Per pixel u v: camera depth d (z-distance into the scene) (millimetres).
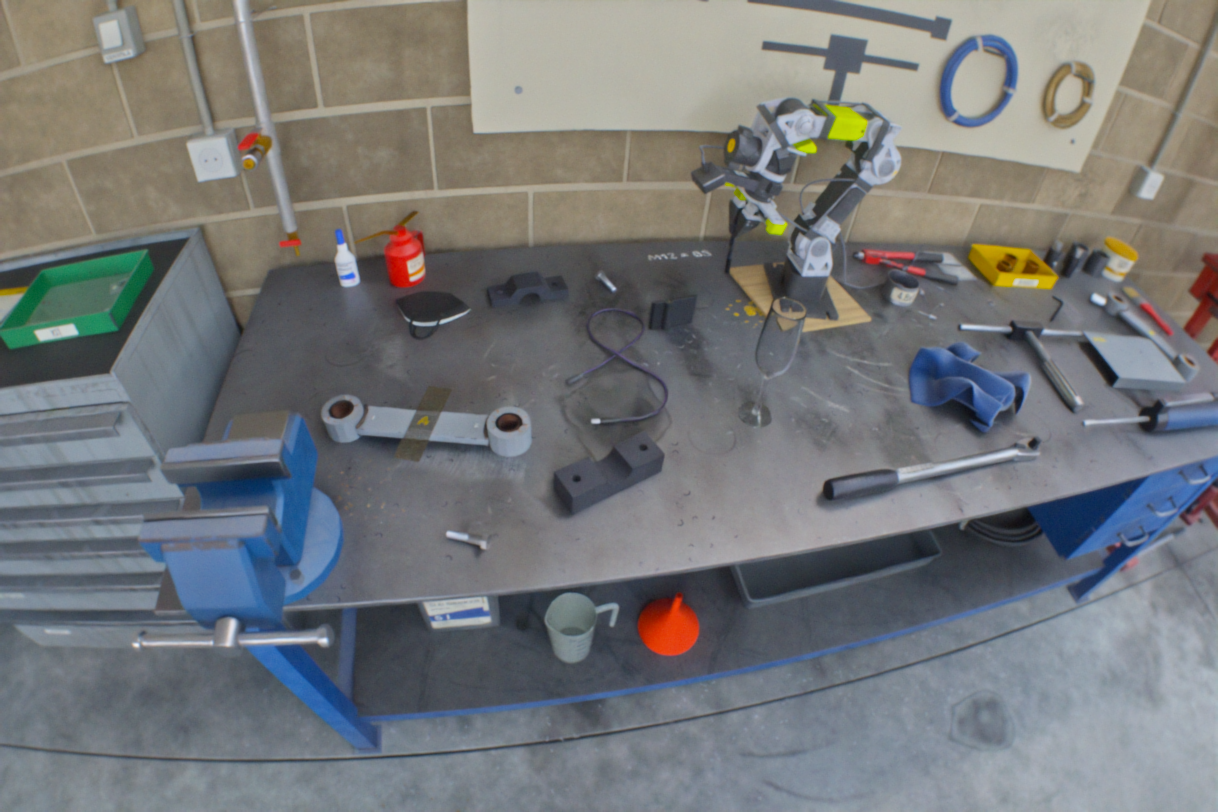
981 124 1200
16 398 774
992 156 1302
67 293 951
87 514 947
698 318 1149
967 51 1065
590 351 1062
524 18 956
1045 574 1563
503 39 977
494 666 1335
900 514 850
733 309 1179
